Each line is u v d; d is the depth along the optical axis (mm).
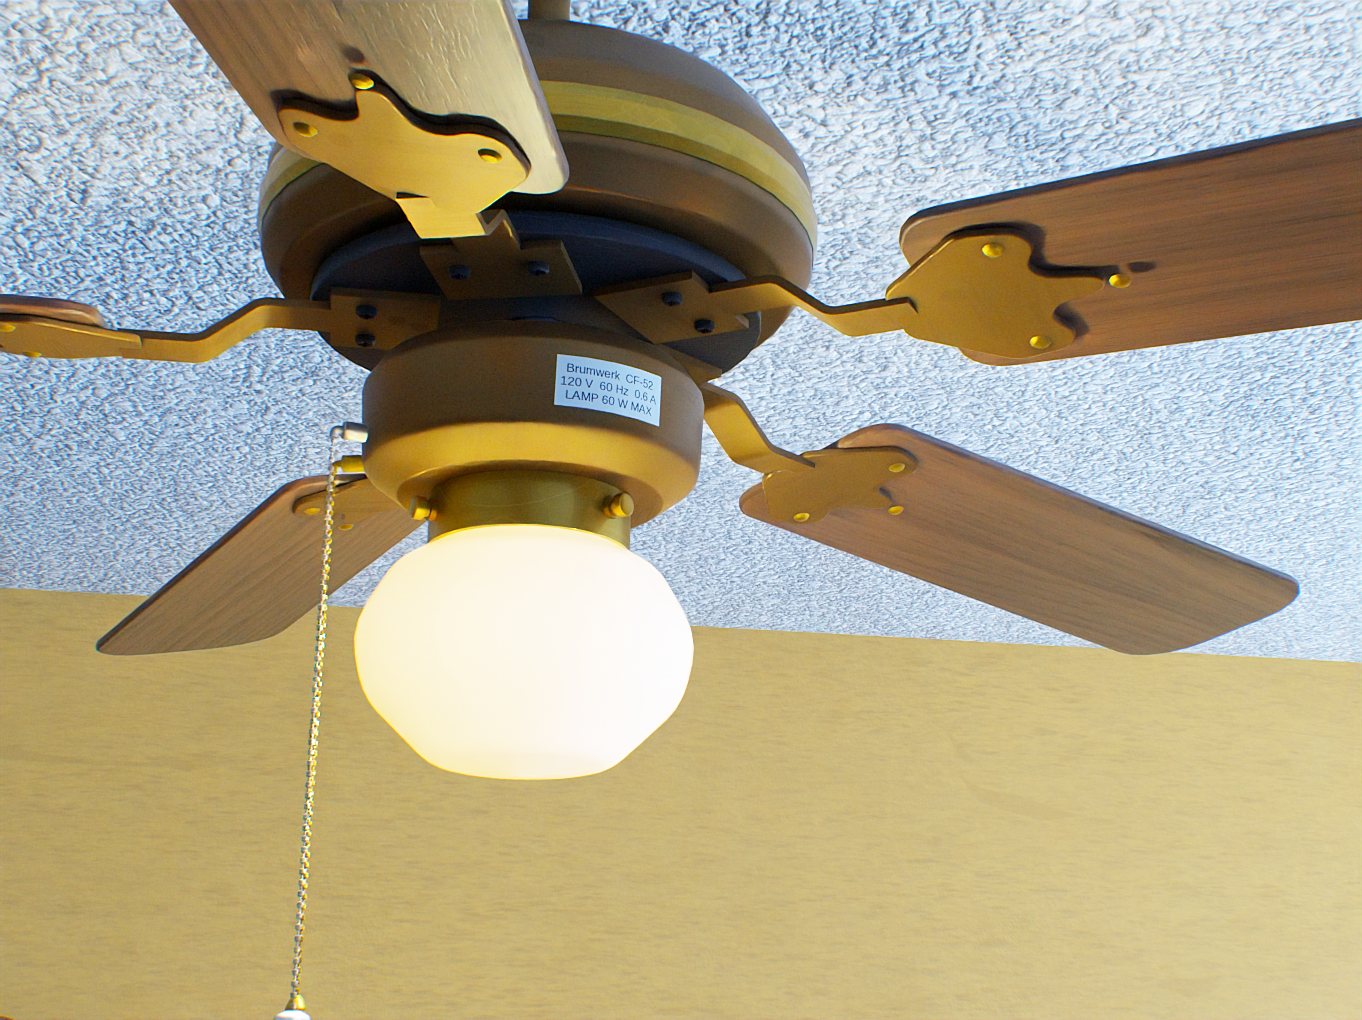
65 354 862
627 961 2425
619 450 800
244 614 1325
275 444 1869
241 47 618
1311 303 761
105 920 2326
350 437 819
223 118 1242
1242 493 1982
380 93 619
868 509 1058
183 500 2050
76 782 2367
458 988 2378
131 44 1155
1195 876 2596
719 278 818
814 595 2407
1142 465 1899
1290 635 2583
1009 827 2568
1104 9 1105
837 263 1447
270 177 828
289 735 2431
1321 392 1697
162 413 1787
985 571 1162
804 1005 2449
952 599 2418
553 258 791
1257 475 1925
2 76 1194
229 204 1363
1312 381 1672
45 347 845
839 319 797
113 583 2392
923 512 1071
